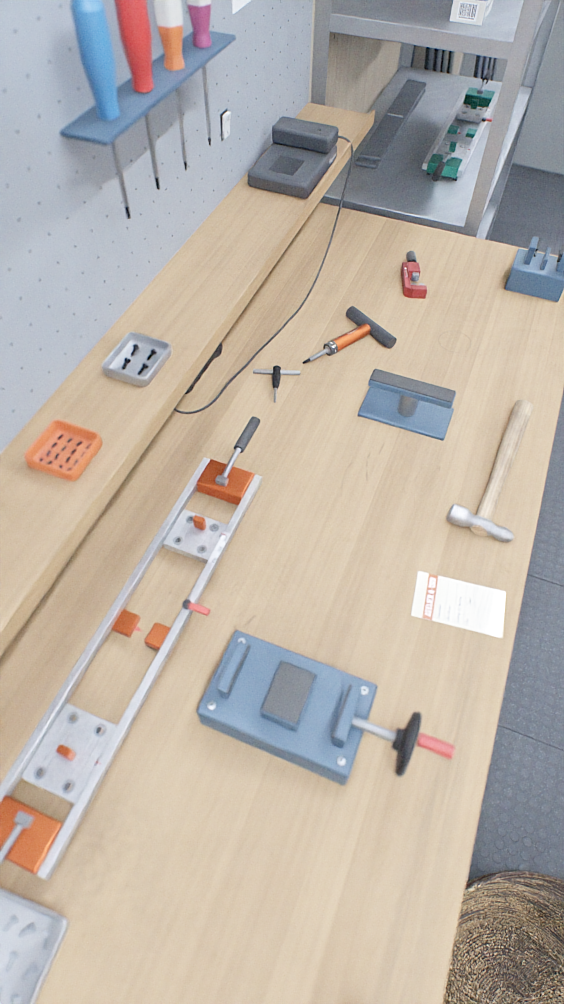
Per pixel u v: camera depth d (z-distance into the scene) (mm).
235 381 1189
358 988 657
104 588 929
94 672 854
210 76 963
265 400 1160
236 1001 650
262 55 1102
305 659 814
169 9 746
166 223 977
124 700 832
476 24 1250
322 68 1363
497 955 1398
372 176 1645
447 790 771
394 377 1095
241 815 752
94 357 887
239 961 669
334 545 977
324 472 1062
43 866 687
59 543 694
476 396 1171
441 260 1426
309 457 1081
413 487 1045
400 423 1119
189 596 881
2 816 712
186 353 894
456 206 1562
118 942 678
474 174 1656
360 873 718
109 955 671
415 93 1896
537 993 1358
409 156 1710
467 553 970
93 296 858
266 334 1269
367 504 1023
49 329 793
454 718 822
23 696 833
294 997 652
